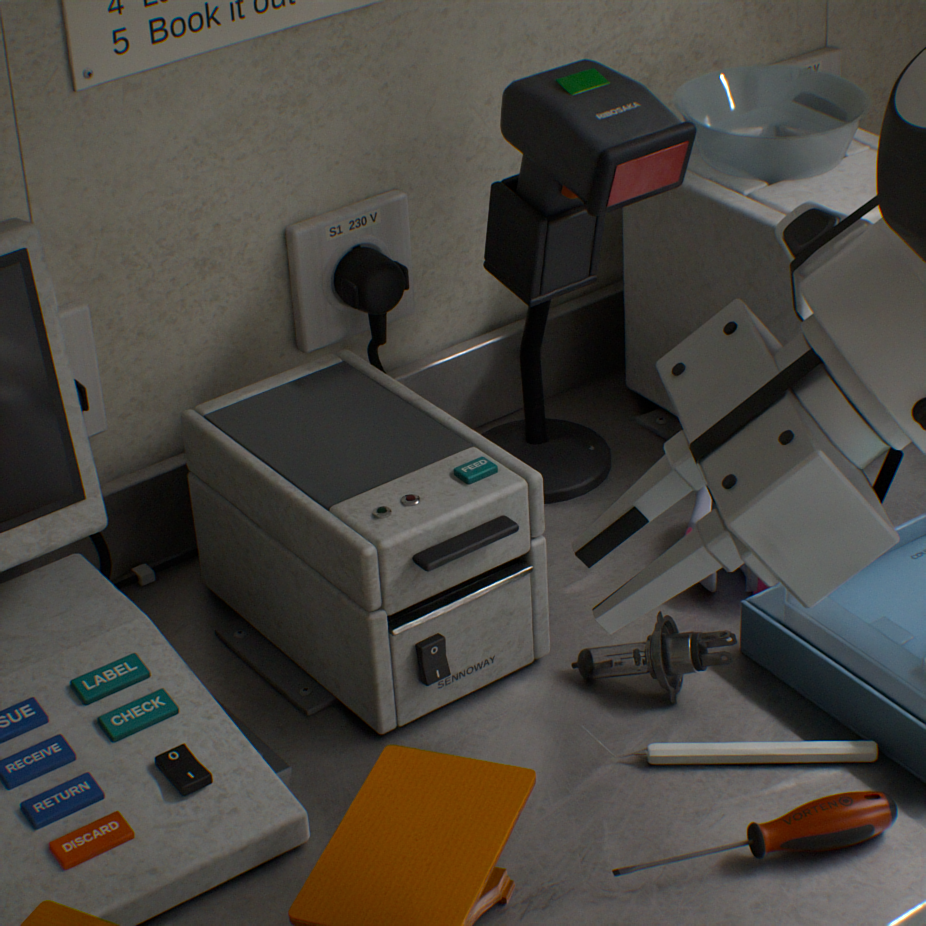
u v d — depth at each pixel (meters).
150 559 1.289
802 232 0.856
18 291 1.075
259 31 1.203
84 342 1.209
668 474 0.860
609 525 0.869
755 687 1.157
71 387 1.109
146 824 1.040
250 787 1.063
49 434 1.106
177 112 1.198
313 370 1.236
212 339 1.278
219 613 1.244
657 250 1.349
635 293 1.386
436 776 1.006
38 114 1.144
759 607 1.176
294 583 1.152
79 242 1.194
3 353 1.079
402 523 1.090
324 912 0.930
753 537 0.780
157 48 1.167
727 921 1.002
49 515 1.120
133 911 1.010
